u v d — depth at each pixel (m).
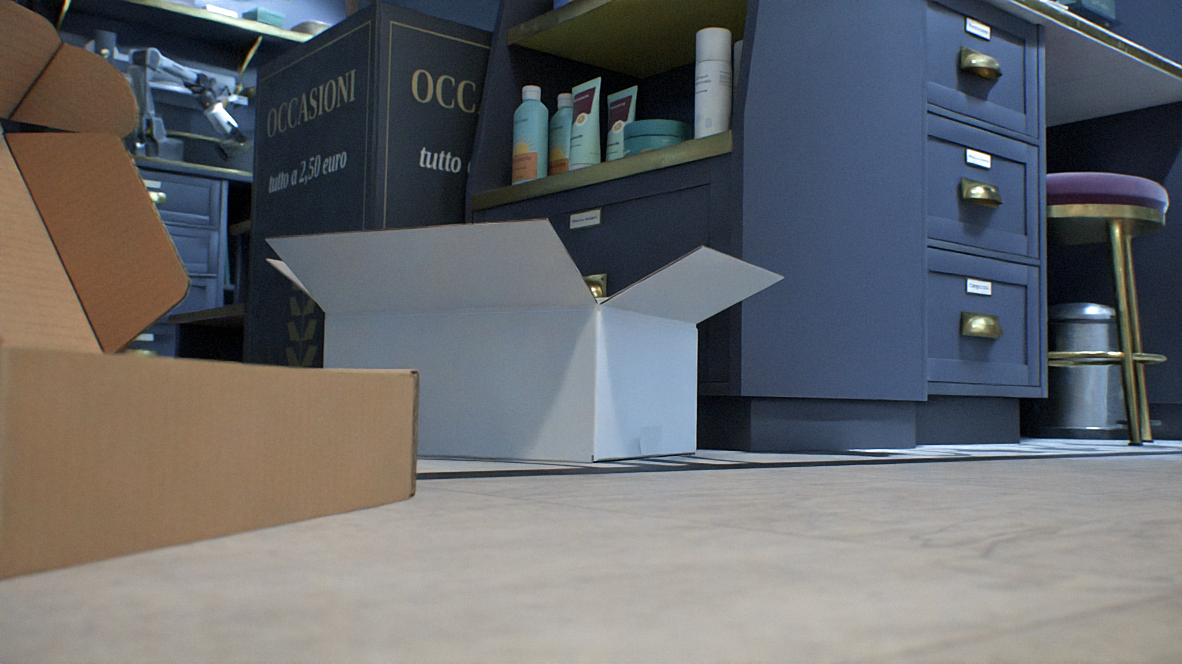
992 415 1.714
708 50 1.339
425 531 0.414
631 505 0.539
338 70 1.791
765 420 1.263
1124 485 0.755
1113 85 2.103
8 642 0.215
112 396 0.328
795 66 1.304
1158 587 0.308
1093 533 0.445
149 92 3.729
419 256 0.961
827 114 1.339
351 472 0.484
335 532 0.407
